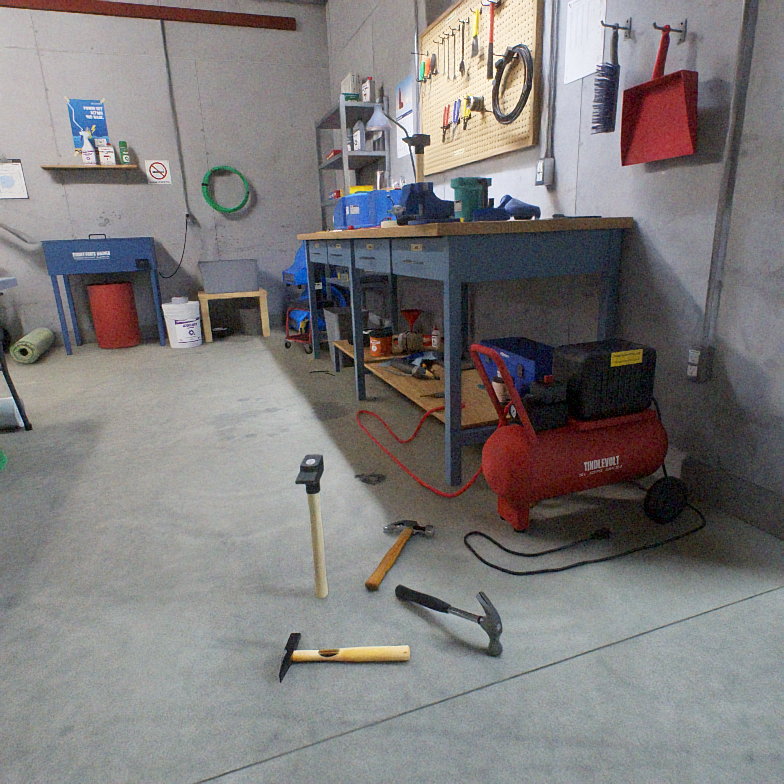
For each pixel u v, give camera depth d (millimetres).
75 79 4549
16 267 4742
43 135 4572
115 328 4683
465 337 3106
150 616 1317
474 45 2596
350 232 2542
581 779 887
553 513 1719
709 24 1533
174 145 4910
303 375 3578
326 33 5097
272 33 4948
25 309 4843
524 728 982
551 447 1530
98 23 4507
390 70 3763
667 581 1370
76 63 4524
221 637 1238
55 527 1755
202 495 1937
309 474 1235
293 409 2873
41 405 3130
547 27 2176
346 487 1954
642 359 1560
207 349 4575
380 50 3890
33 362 4329
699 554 1477
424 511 1763
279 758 944
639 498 1792
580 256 1880
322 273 5132
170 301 5227
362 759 936
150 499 1922
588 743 949
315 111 5234
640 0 1741
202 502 1885
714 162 1572
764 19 1391
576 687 1065
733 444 1631
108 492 1990
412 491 1904
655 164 1768
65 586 1447
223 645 1213
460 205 2309
